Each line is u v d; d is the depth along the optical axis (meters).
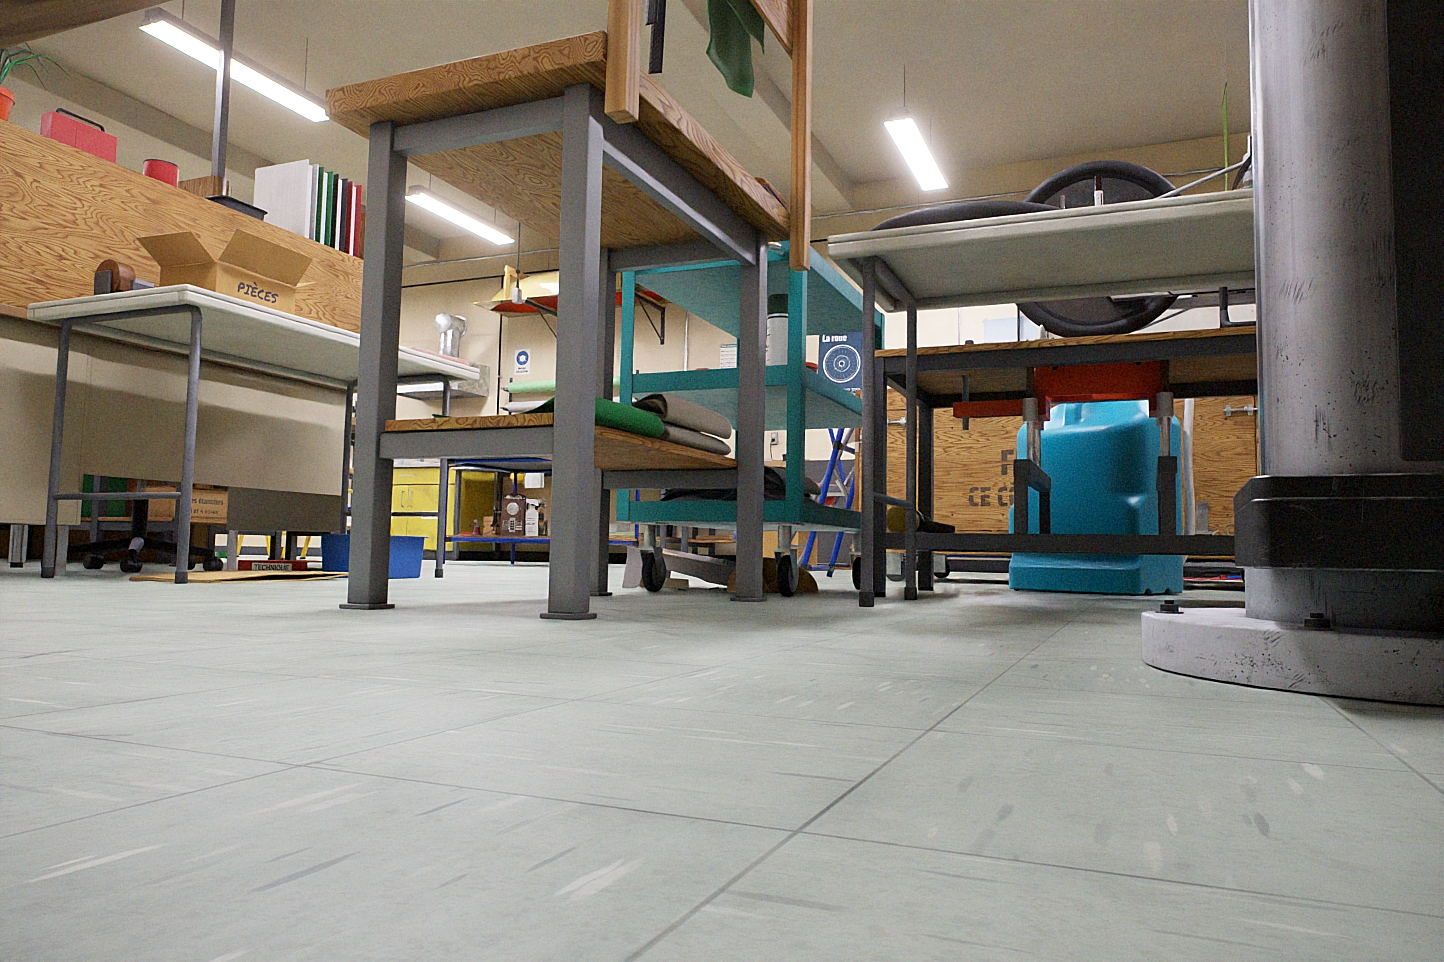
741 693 0.690
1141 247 1.971
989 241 1.873
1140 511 2.900
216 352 3.201
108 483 4.695
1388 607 0.781
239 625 1.200
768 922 0.259
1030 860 0.318
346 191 3.869
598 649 0.986
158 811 0.356
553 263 9.695
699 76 6.215
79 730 0.508
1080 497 3.005
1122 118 7.184
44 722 0.528
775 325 2.417
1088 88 6.739
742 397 2.118
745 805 0.381
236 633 1.089
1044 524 2.907
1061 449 3.060
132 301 2.521
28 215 2.762
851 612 1.740
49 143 2.818
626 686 0.715
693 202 1.837
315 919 0.256
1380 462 0.665
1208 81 6.610
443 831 0.338
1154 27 5.957
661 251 2.232
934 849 0.328
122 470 3.049
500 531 6.761
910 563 2.313
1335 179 0.693
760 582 2.103
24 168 2.754
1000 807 0.385
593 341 1.476
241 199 9.207
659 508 2.430
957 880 0.296
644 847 0.324
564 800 0.383
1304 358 0.703
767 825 0.353
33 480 2.799
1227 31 5.986
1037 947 0.246
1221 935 0.256
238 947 0.237
